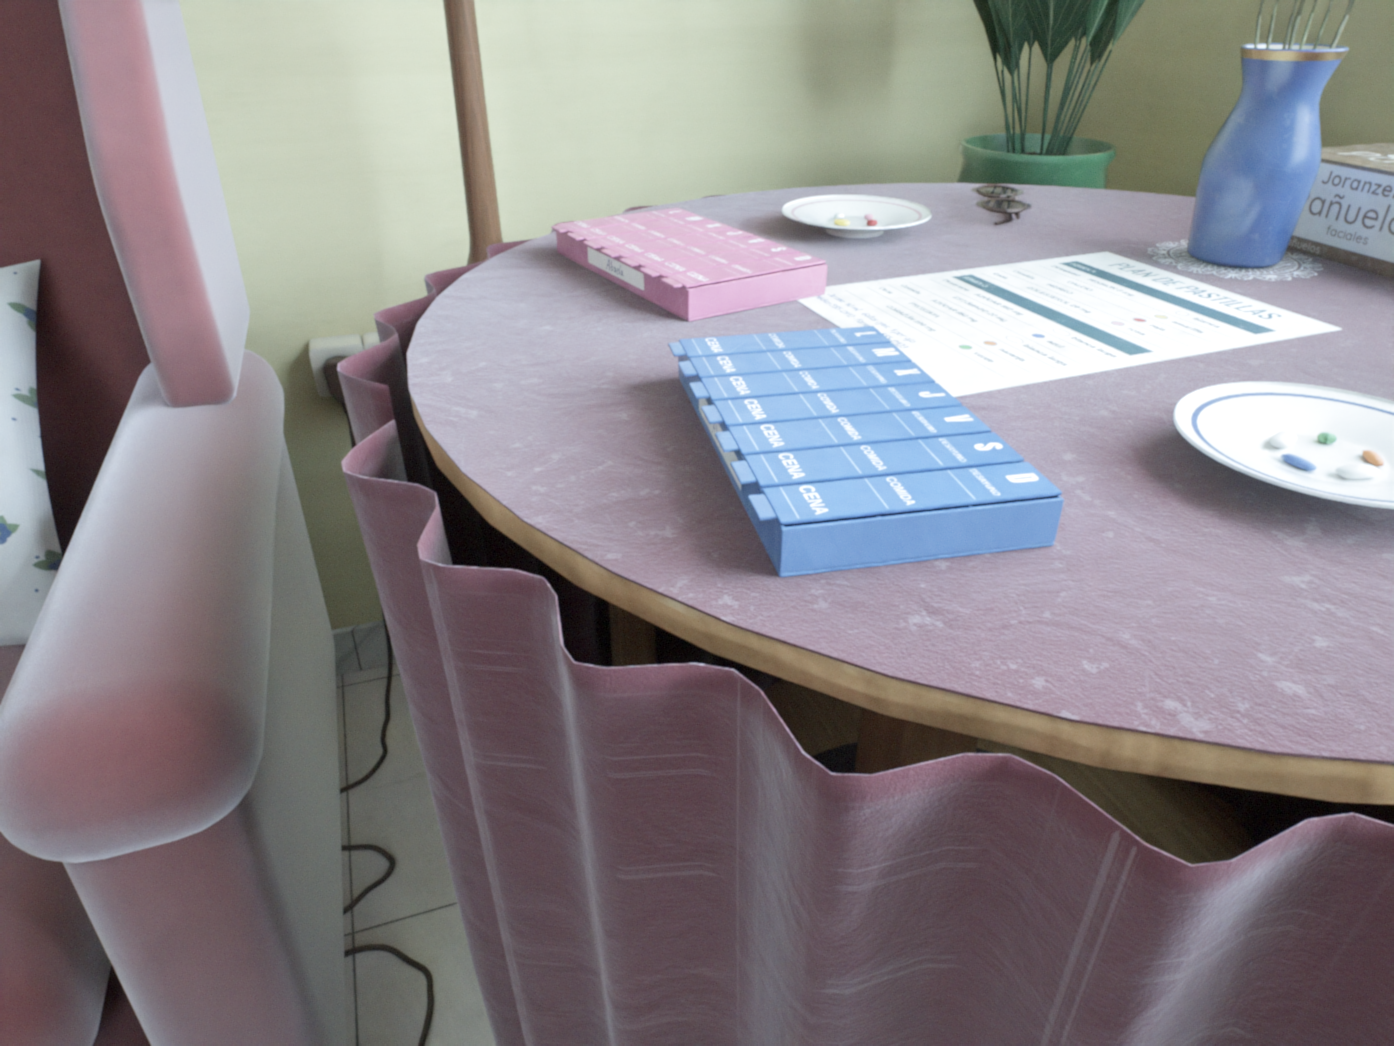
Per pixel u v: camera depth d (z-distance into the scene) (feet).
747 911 1.262
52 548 2.821
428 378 1.778
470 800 1.849
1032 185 3.363
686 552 1.243
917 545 1.208
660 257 2.227
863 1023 1.178
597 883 1.304
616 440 1.542
